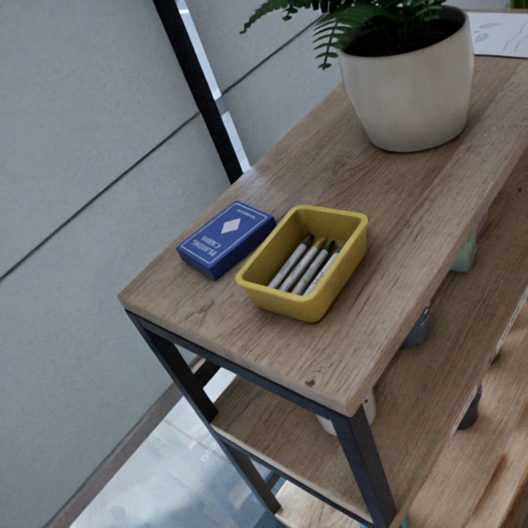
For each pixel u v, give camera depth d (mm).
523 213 851
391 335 449
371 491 519
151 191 662
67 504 671
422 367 708
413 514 868
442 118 588
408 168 608
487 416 950
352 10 479
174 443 2076
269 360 470
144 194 656
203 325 527
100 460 701
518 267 776
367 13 473
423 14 573
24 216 551
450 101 575
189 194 709
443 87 559
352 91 605
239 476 1888
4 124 512
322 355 456
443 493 877
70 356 630
